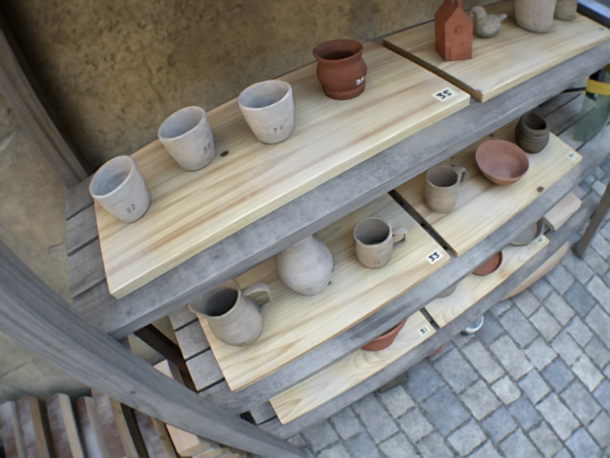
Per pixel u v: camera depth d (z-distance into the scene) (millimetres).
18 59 420
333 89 547
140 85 619
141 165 556
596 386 1128
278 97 523
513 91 543
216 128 574
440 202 879
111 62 561
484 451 1113
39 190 617
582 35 617
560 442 1039
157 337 927
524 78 550
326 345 783
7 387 864
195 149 484
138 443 920
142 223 474
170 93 660
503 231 870
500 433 1142
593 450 960
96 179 454
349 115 533
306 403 1083
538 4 571
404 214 937
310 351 779
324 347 781
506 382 1263
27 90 453
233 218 449
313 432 1299
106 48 539
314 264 753
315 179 472
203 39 622
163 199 495
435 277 834
